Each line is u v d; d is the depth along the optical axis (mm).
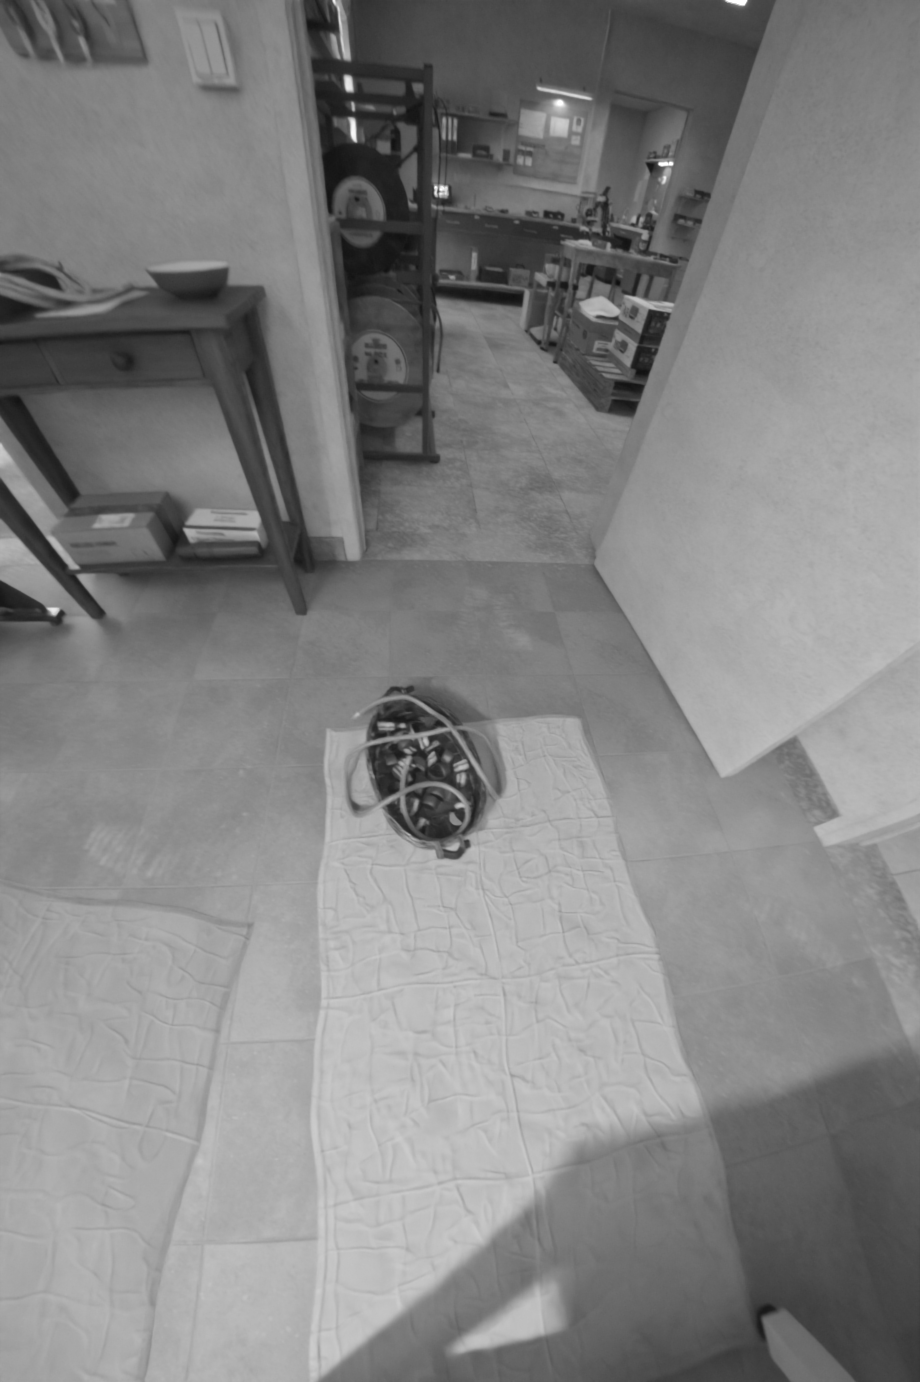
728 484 938
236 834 929
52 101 574
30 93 564
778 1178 629
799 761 1073
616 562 1458
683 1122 679
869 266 551
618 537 1422
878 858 997
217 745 1054
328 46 1698
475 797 1007
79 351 698
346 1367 478
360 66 950
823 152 558
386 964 805
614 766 1105
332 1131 649
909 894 944
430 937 840
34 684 1116
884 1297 527
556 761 1100
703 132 3642
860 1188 614
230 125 632
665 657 1267
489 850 952
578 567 1607
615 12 2976
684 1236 583
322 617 1344
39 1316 475
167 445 1128
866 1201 602
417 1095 688
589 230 3136
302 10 554
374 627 1334
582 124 3630
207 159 667
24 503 1634
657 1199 614
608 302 2747
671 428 1087
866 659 695
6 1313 473
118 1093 647
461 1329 511
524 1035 751
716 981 821
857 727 918
